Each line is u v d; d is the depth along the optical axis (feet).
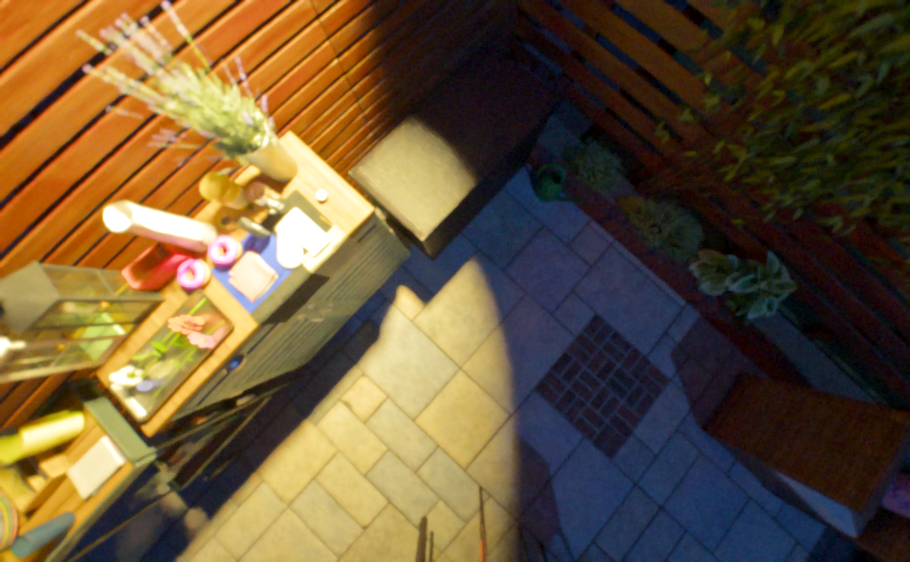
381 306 5.070
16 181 1.429
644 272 5.294
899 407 4.648
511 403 4.901
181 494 4.548
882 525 3.406
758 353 4.821
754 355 4.946
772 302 4.343
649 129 4.104
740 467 4.850
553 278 5.231
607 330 5.126
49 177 1.532
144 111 1.679
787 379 4.765
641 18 3.123
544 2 3.756
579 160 5.114
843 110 2.295
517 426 4.854
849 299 3.777
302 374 4.876
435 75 3.753
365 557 4.502
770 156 3.119
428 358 4.969
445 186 3.329
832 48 2.114
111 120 1.584
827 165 2.524
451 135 3.431
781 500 4.786
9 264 1.642
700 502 4.754
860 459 3.057
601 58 3.806
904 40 1.673
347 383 4.875
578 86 5.808
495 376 4.957
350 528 4.557
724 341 5.152
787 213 3.568
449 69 3.894
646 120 4.032
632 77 3.708
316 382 4.862
